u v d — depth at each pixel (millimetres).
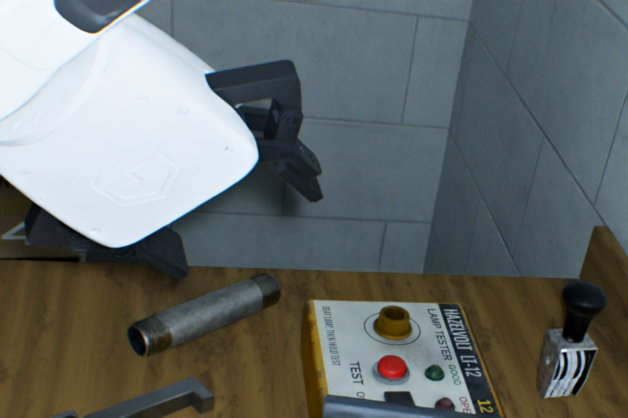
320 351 787
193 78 436
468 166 1631
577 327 839
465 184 1647
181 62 433
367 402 479
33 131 395
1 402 761
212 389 818
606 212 1087
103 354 831
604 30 1102
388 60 1660
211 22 1558
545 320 1000
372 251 1884
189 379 796
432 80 1699
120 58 398
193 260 1811
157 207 473
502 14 1467
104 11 362
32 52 359
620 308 979
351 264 1891
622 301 975
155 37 424
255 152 469
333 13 1592
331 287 981
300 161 511
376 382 765
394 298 985
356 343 804
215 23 1561
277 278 978
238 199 1756
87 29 363
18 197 1397
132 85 407
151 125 427
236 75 456
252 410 805
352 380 762
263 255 1837
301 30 1597
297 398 828
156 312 895
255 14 1566
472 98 1615
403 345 813
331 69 1648
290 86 464
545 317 1005
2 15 343
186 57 442
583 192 1152
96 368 815
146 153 439
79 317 868
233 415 796
